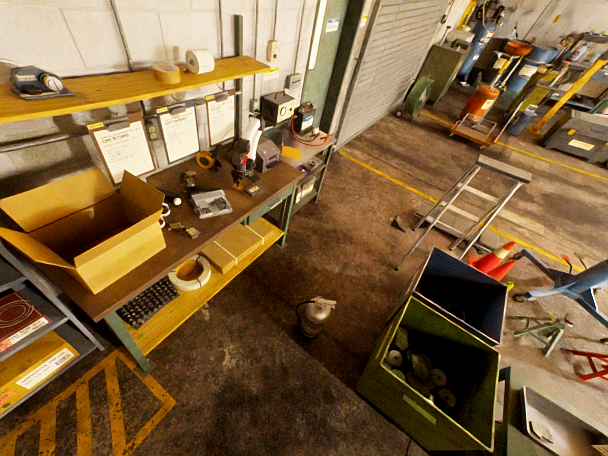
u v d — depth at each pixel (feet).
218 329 6.928
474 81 26.029
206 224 5.327
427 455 6.020
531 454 4.897
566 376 7.884
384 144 15.576
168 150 4.912
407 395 5.075
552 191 14.942
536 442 4.984
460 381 6.192
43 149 4.342
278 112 7.506
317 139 8.729
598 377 8.065
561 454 4.996
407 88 19.683
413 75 19.164
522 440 5.001
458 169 15.024
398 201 12.071
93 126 3.793
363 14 9.829
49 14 3.741
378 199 11.912
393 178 13.288
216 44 5.699
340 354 7.051
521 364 7.846
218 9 5.386
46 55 3.880
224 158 6.910
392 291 8.694
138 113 4.164
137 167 4.605
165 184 5.883
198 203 5.511
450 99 22.924
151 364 6.176
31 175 4.404
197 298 6.606
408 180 13.403
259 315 7.362
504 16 24.787
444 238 10.907
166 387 5.953
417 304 6.177
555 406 5.394
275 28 6.643
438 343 6.425
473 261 10.214
